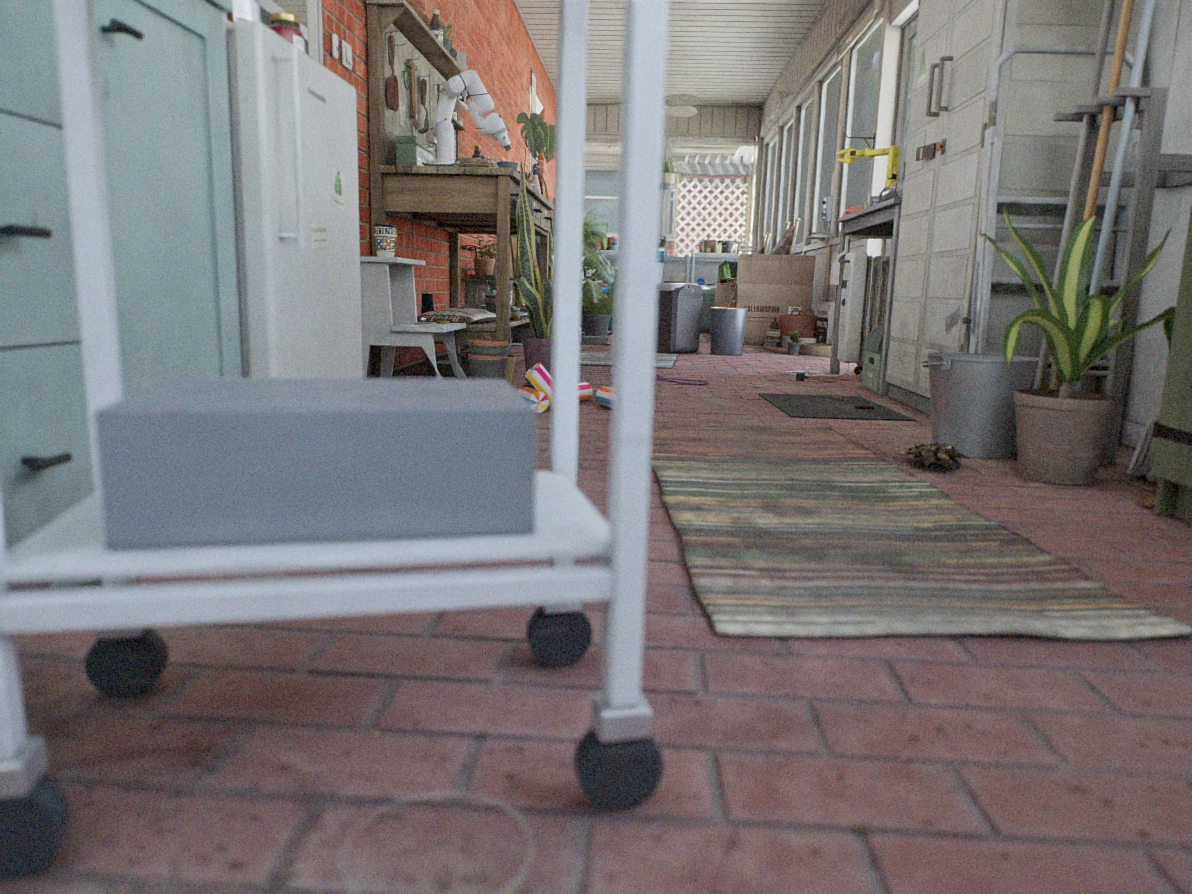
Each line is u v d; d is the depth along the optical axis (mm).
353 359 1890
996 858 619
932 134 2946
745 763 736
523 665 915
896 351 3265
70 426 1024
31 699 810
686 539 1366
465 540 632
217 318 1385
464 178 3433
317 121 1630
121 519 579
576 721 800
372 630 996
